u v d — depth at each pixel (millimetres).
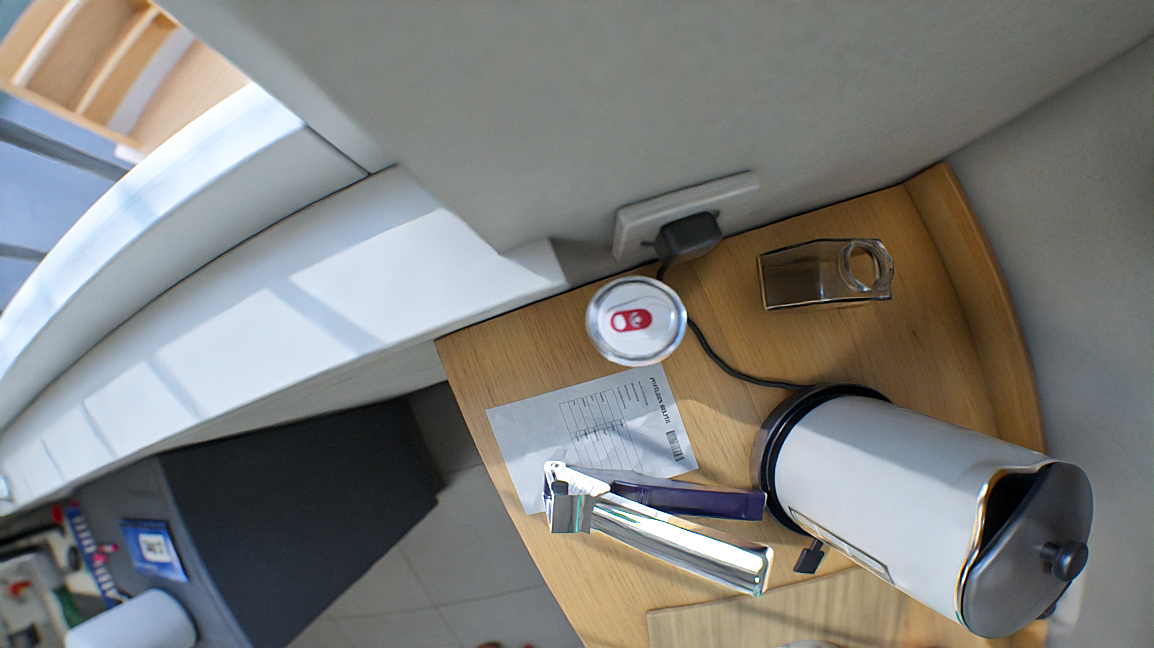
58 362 160
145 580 329
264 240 185
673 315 188
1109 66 106
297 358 178
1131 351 163
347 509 703
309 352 178
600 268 304
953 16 71
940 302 334
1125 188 136
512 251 183
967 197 284
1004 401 303
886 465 184
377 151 171
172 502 347
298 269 183
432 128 76
